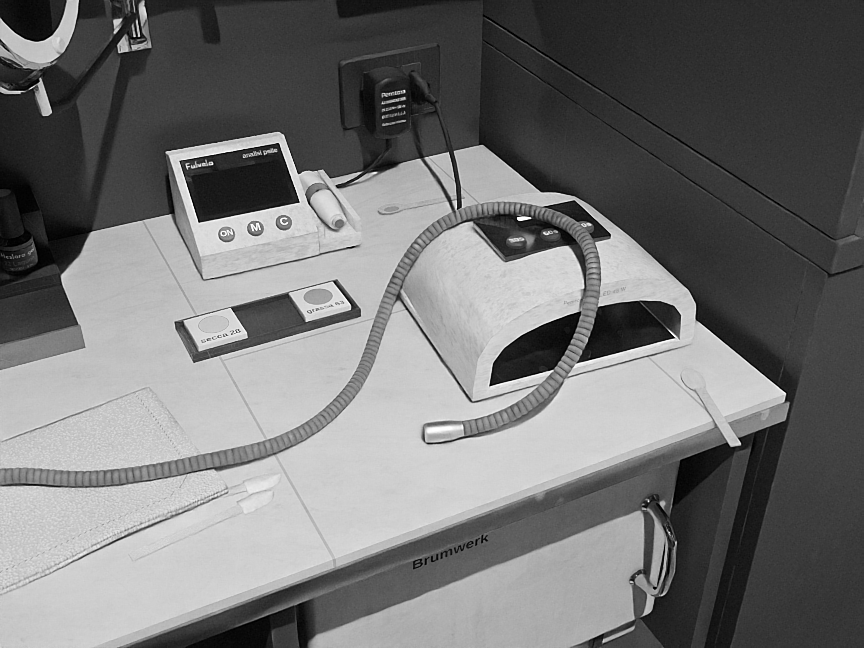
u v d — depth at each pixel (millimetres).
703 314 990
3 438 835
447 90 1202
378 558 753
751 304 924
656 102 970
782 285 882
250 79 1087
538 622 1004
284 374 903
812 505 1017
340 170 1193
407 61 1150
